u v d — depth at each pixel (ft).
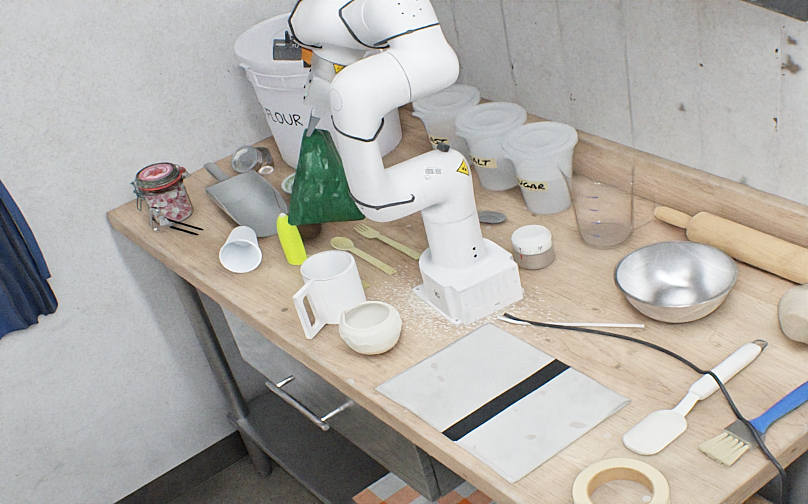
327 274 5.580
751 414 4.439
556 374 4.846
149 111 6.974
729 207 5.479
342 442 7.684
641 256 5.226
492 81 6.636
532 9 5.963
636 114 5.774
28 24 6.269
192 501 8.421
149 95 6.927
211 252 6.291
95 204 7.008
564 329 5.121
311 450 7.669
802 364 4.638
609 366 4.842
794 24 4.660
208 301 7.891
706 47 5.125
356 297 5.424
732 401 4.482
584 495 4.125
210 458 8.528
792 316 4.577
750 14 4.814
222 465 8.638
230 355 8.230
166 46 6.861
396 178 4.879
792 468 6.434
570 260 5.596
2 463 7.375
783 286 5.112
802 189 5.148
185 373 8.033
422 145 6.978
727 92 5.179
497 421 4.653
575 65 5.942
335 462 7.523
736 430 4.317
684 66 5.305
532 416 4.641
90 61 6.592
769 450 4.256
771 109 5.024
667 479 4.220
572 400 4.680
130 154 7.016
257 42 6.724
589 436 4.492
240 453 8.706
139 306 7.539
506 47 6.337
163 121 7.065
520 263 5.589
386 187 4.781
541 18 5.946
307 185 5.669
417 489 5.243
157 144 7.107
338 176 5.673
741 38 4.930
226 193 6.688
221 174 6.771
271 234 6.334
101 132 6.827
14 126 6.466
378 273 5.802
